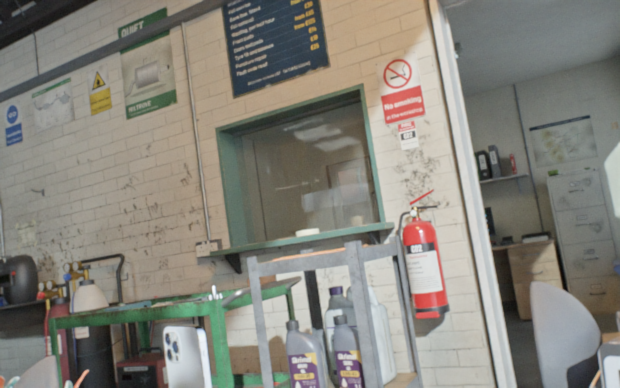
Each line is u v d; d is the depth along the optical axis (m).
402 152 2.334
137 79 3.121
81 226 3.315
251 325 2.684
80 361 2.763
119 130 3.182
